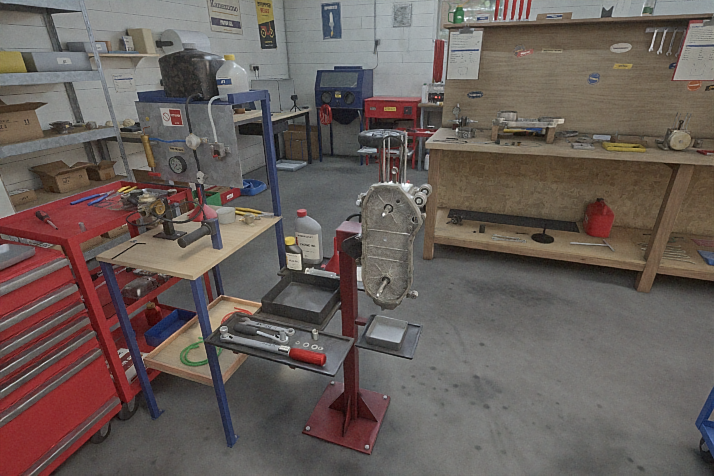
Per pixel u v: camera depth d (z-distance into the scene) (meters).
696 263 2.409
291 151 5.909
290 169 5.323
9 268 1.176
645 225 2.885
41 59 2.487
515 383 1.825
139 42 3.359
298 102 6.083
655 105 2.577
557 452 1.505
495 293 2.521
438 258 2.970
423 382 1.836
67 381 1.344
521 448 1.522
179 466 1.470
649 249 2.416
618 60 2.547
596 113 2.706
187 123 1.355
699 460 1.470
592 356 1.983
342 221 3.668
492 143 2.503
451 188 3.269
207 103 1.298
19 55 2.368
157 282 1.690
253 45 5.043
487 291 2.543
